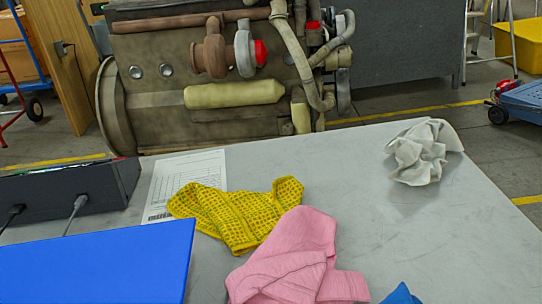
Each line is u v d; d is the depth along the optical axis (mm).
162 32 1922
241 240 598
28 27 3830
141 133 2123
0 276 523
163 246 535
